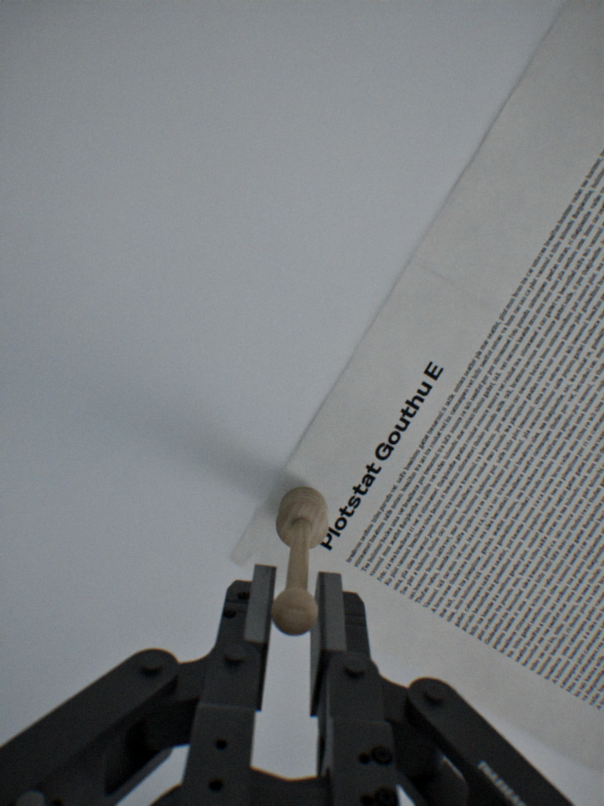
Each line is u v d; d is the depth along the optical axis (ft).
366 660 0.510
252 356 0.883
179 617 0.921
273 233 0.867
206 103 0.852
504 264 0.862
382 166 0.855
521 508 0.893
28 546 0.916
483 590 0.905
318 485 0.896
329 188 0.859
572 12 0.829
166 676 0.469
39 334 0.887
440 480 0.892
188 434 0.895
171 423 0.894
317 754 0.505
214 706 0.428
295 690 0.927
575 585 0.902
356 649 0.546
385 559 0.904
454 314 0.870
